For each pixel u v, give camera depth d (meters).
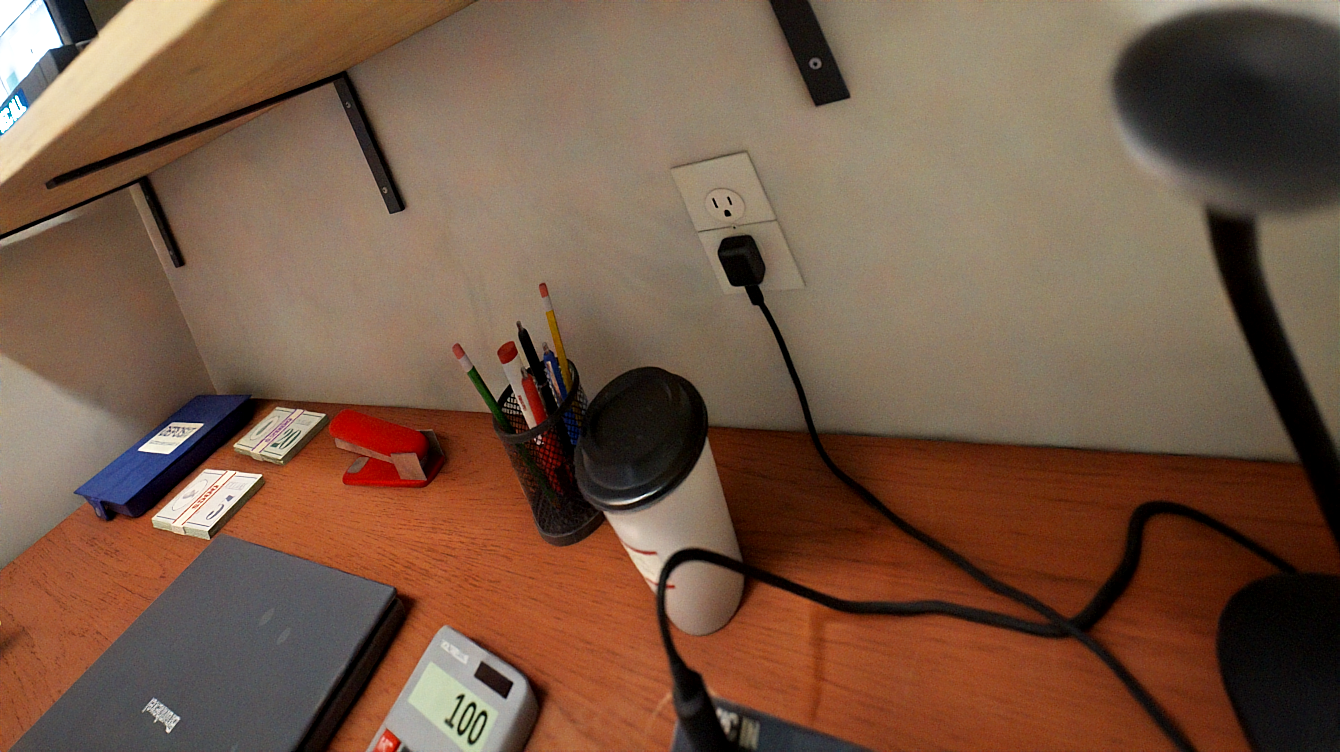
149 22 0.182
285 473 0.668
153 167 0.812
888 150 0.357
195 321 0.984
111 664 0.465
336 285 0.725
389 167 0.617
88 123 0.250
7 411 0.803
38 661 0.542
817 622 0.308
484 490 0.506
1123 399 0.323
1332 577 0.236
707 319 0.453
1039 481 0.327
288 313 0.806
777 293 0.417
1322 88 0.083
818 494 0.375
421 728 0.327
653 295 0.475
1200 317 0.298
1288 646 0.219
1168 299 0.303
